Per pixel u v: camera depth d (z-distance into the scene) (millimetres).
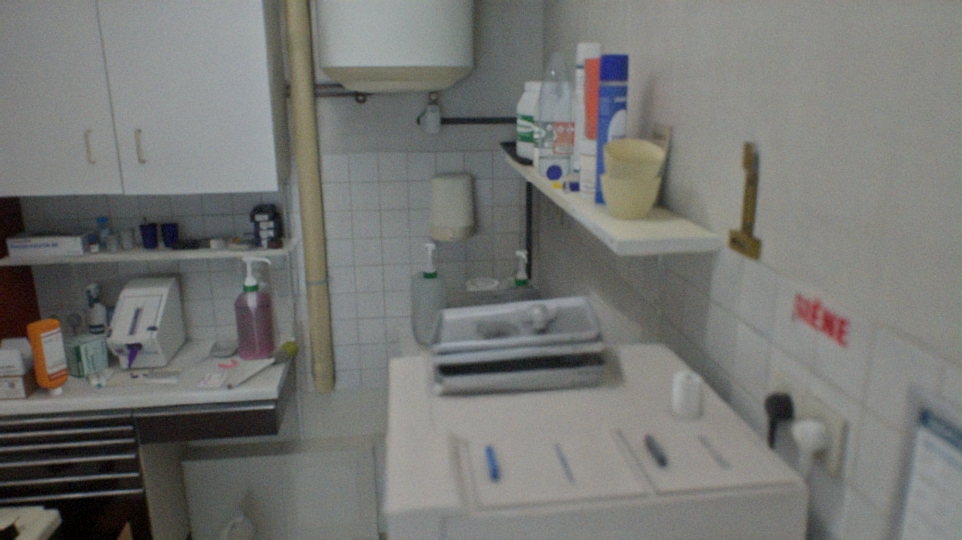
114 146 2196
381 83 2136
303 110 2469
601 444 984
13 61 2100
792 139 990
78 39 2107
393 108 2599
